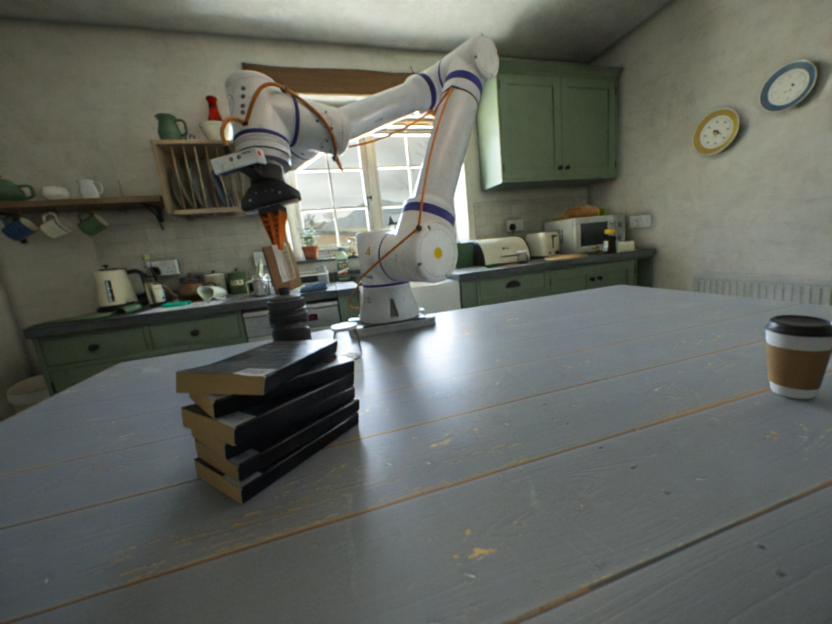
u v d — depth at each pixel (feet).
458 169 3.096
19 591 0.933
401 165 8.551
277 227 2.114
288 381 1.334
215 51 6.288
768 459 1.148
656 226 7.570
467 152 8.064
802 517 0.921
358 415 1.642
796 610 0.709
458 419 1.606
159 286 5.591
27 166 5.721
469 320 3.608
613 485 1.100
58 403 2.350
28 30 5.495
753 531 0.894
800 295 5.263
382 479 1.238
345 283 6.602
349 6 5.864
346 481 1.247
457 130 3.054
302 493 1.207
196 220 6.550
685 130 6.701
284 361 1.335
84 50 5.734
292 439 1.333
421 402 1.819
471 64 3.100
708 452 1.211
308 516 1.097
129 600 0.875
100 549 1.048
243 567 0.936
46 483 1.423
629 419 1.466
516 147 7.369
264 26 6.153
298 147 2.359
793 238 5.403
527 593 0.794
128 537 1.085
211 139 5.798
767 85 5.379
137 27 5.872
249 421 1.152
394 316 3.396
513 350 2.510
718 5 5.898
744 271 6.101
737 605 0.728
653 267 7.785
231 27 6.096
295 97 2.217
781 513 0.939
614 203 8.549
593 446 1.307
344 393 1.563
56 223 5.397
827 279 4.957
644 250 7.539
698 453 1.211
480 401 1.764
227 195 6.536
